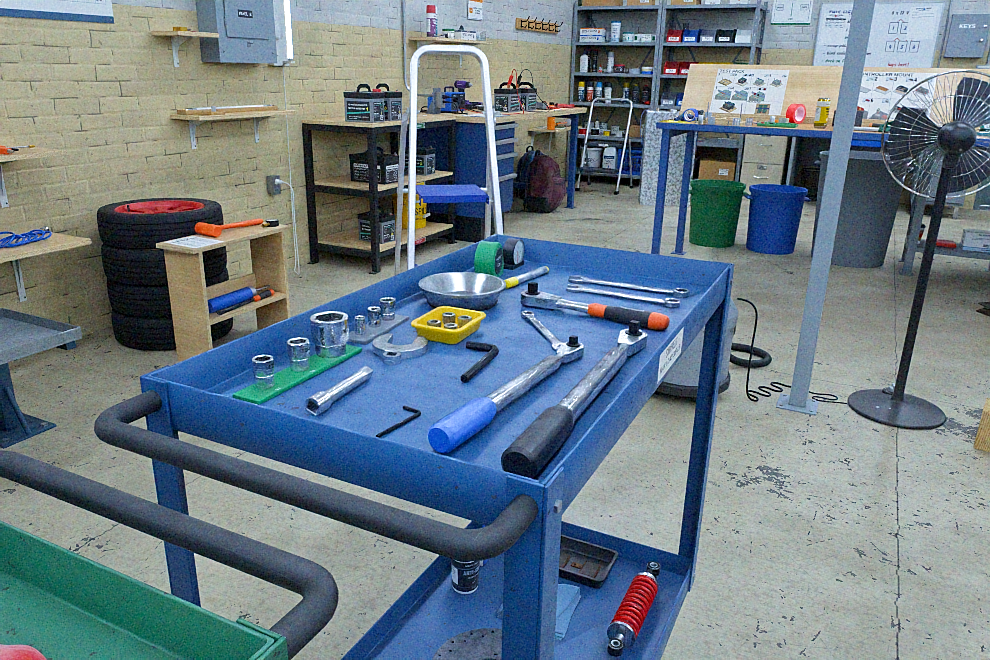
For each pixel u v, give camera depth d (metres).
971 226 6.280
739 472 2.344
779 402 2.834
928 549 1.984
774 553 1.953
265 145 4.189
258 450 0.801
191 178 3.771
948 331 3.682
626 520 2.082
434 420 0.867
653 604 1.548
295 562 0.559
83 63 3.171
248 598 1.748
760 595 1.795
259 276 3.411
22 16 2.916
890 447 2.523
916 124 2.527
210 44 3.656
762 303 4.064
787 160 7.346
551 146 7.852
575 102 8.019
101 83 3.258
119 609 0.534
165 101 3.562
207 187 3.872
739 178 7.913
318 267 4.586
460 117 5.044
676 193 6.868
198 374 0.917
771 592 1.806
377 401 0.912
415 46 5.336
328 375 0.985
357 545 1.949
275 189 4.246
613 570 1.651
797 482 2.294
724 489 2.247
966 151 2.402
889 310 3.991
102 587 0.536
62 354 3.158
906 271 4.699
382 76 5.048
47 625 0.541
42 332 2.249
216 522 2.033
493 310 1.262
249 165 4.107
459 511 0.700
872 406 2.770
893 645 1.647
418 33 5.343
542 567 0.669
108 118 3.314
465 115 5.061
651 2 7.448
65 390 2.818
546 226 5.914
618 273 1.504
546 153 7.764
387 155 4.526
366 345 1.093
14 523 2.009
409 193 2.770
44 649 0.519
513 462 0.728
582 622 1.494
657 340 1.139
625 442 2.517
